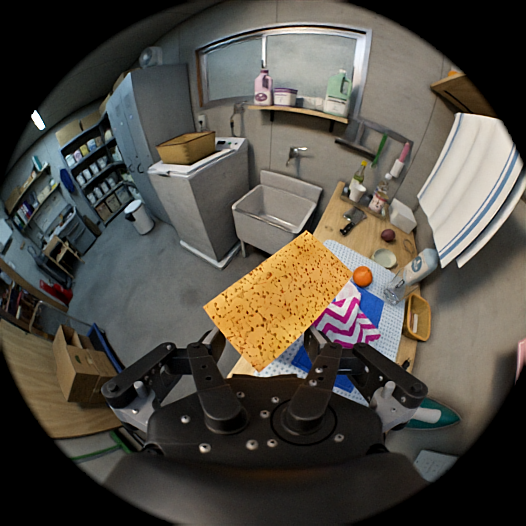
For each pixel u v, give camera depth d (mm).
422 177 498
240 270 1454
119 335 1004
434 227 230
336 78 308
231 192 1074
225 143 897
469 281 193
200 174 739
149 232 1727
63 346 371
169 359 68
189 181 701
